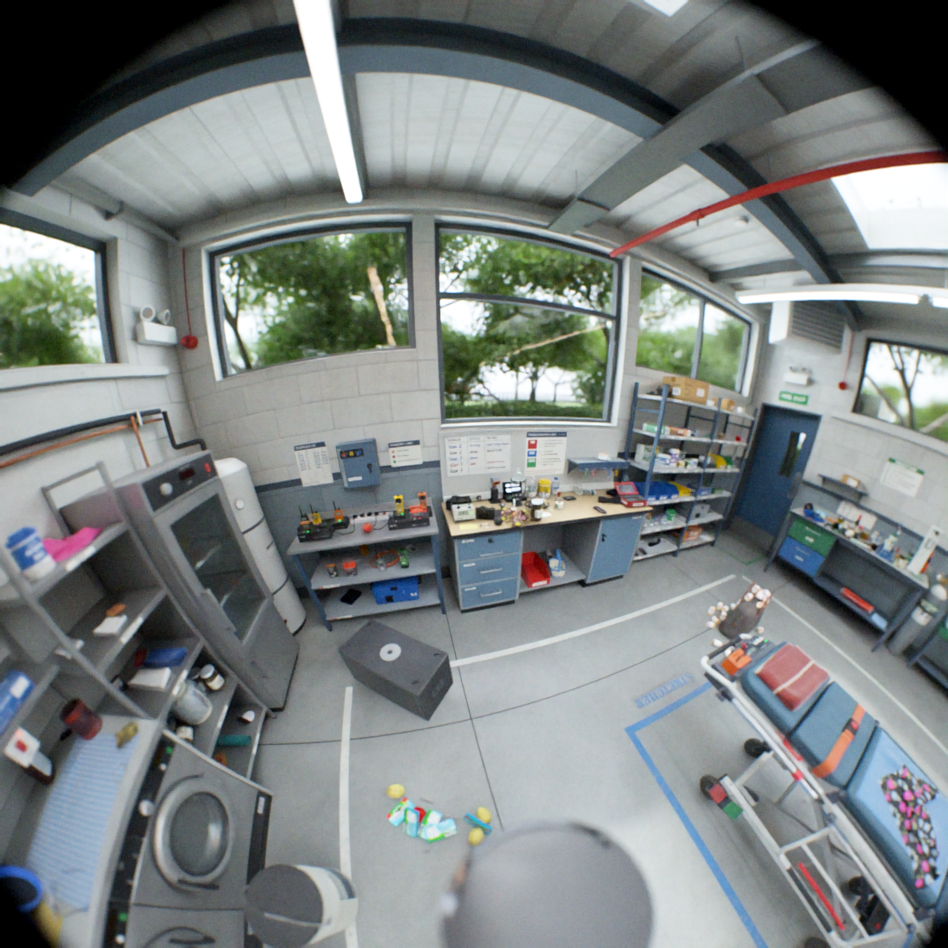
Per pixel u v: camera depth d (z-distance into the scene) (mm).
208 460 1039
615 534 2323
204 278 973
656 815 934
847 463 1782
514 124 584
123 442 826
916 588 974
